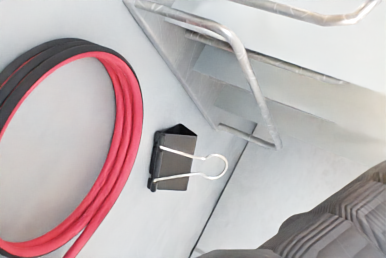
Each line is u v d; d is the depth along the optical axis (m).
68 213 0.206
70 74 0.177
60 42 0.161
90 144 0.202
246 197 0.350
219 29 0.172
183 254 0.337
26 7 0.150
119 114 0.206
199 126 0.285
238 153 0.359
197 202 0.325
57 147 0.185
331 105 0.222
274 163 0.353
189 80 0.246
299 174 0.345
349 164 0.337
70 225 0.198
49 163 0.184
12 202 0.175
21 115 0.163
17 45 0.152
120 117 0.207
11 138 0.163
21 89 0.142
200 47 0.244
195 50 0.241
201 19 0.174
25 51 0.155
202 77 0.257
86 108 0.191
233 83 0.236
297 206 0.337
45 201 0.190
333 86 0.237
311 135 0.262
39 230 0.193
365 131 0.211
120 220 0.245
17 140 0.166
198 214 0.334
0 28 0.144
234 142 0.344
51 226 0.199
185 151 0.248
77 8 0.168
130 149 0.207
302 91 0.228
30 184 0.179
